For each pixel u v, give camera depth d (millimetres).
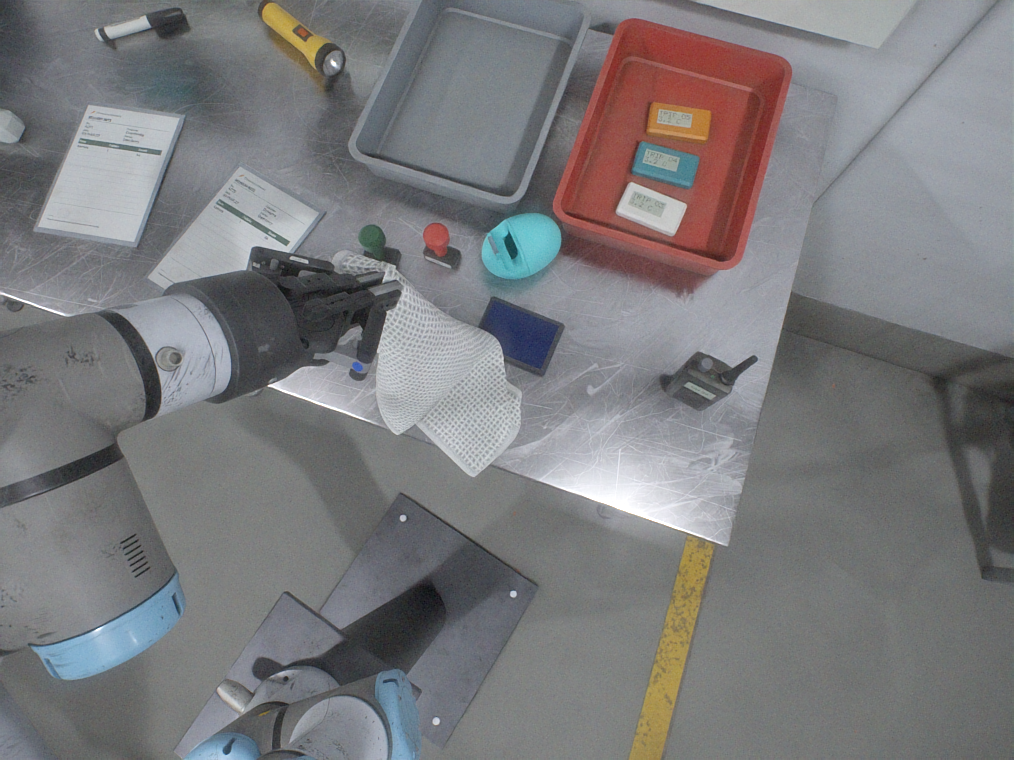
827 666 1535
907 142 974
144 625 281
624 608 1579
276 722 573
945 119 909
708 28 898
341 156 887
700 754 1490
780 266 831
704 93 900
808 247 1338
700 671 1537
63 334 277
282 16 909
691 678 1534
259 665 749
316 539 1636
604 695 1527
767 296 820
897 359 1697
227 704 693
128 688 1549
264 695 682
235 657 1564
